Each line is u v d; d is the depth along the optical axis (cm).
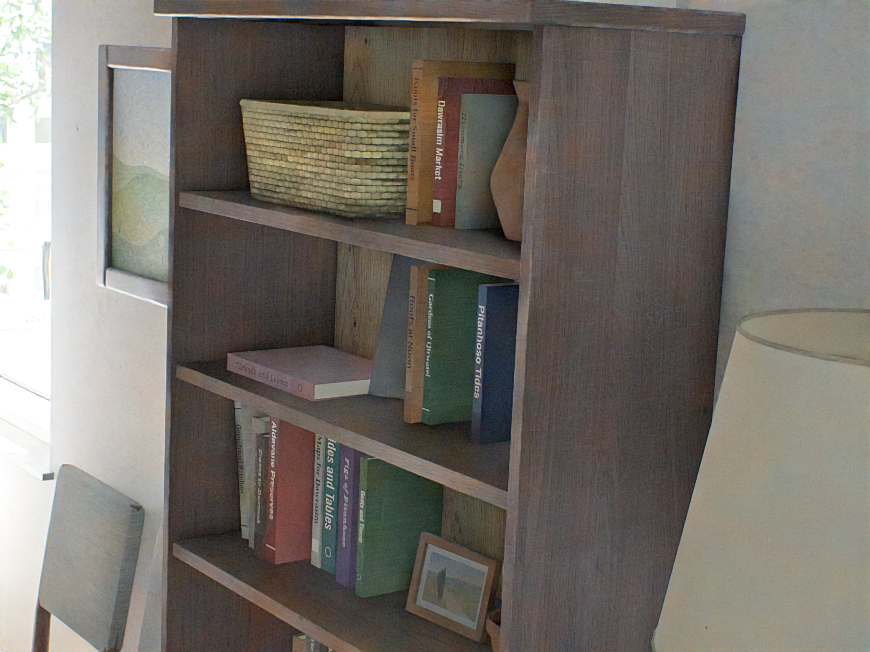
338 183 211.4
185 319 242.0
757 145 187.5
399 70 239.2
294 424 215.6
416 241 190.2
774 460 127.4
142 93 311.3
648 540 190.0
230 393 229.2
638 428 185.9
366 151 207.5
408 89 237.7
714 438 136.4
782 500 126.5
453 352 209.7
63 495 339.4
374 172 208.9
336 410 215.5
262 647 260.2
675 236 184.3
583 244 176.2
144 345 321.0
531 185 171.2
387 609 221.2
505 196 190.8
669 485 190.6
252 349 249.8
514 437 176.3
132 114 315.3
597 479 183.4
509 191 190.1
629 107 176.9
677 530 192.7
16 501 381.4
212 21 236.5
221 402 248.1
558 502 180.3
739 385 133.0
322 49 248.4
